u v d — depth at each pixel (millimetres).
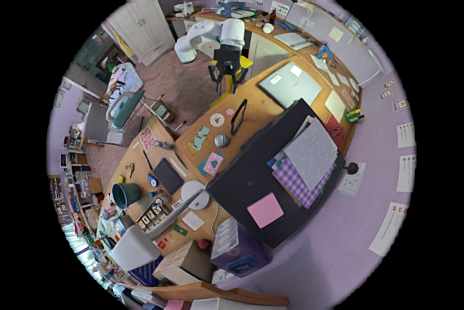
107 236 486
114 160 1305
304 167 249
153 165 557
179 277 271
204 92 1366
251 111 442
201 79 1382
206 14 528
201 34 225
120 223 426
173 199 546
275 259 287
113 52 993
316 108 446
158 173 539
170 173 539
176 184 535
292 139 266
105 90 992
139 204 540
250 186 276
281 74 432
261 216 261
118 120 403
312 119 265
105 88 1014
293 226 267
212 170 426
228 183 276
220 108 443
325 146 252
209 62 1406
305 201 245
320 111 446
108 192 540
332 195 328
